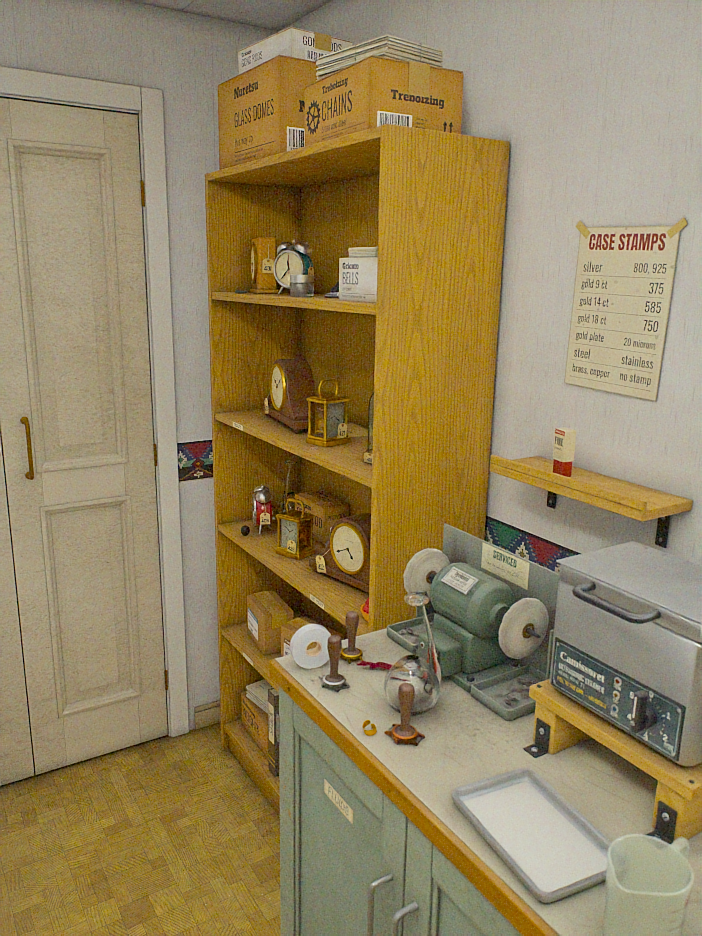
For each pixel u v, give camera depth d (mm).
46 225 2052
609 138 1321
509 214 1546
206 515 2491
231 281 2182
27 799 2279
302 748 1316
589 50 1335
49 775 2389
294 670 1322
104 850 2084
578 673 1043
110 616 2396
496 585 1260
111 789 2330
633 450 1354
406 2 1746
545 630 1231
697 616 888
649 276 1281
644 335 1303
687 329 1236
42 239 2056
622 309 1335
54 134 2011
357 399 2100
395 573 1600
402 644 1408
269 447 2367
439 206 1455
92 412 2226
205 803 2276
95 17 2001
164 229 2203
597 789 1028
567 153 1403
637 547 1114
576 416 1458
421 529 1612
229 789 2340
